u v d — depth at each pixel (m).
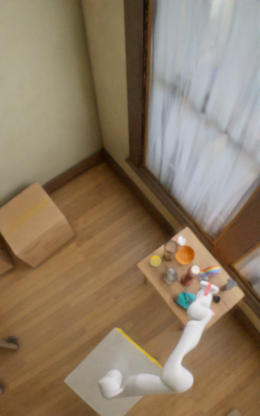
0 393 1.886
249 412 1.800
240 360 1.981
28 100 1.659
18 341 2.069
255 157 1.042
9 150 1.882
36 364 1.997
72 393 1.907
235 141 1.092
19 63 1.408
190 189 1.689
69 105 1.925
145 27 1.071
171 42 1.033
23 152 1.991
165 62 1.152
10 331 2.101
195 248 1.733
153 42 1.171
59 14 1.306
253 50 0.744
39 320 2.143
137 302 2.200
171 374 0.886
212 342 2.053
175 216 1.952
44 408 1.851
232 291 1.617
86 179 2.660
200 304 1.206
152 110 1.512
